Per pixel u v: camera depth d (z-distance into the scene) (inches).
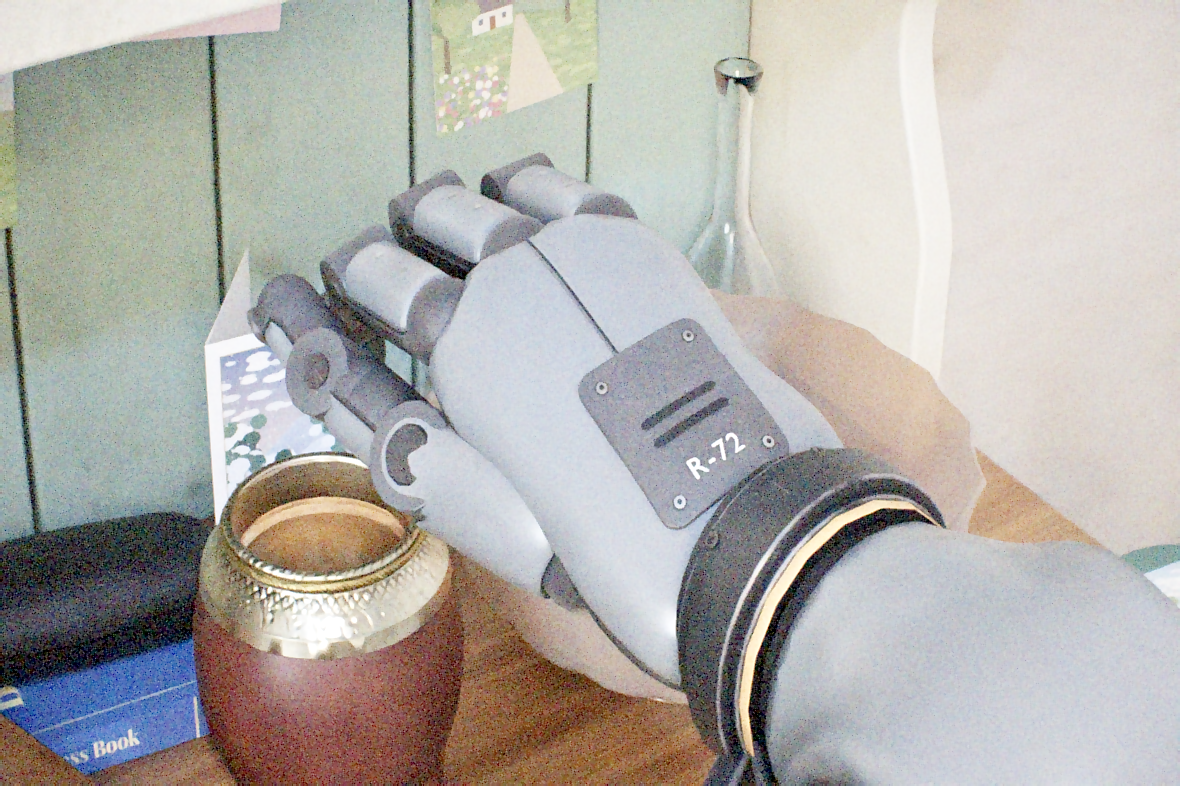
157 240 34.64
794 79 40.02
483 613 35.41
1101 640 14.41
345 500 29.76
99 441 35.35
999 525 38.05
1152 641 14.42
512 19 37.27
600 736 32.91
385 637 27.39
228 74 34.31
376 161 36.72
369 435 19.39
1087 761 13.92
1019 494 38.91
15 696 31.81
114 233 34.09
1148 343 54.83
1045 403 52.98
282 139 35.40
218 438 33.46
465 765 32.22
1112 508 56.58
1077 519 55.73
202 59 33.91
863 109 38.42
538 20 37.62
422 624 27.82
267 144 35.26
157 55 33.38
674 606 17.42
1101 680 14.21
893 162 38.01
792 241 41.21
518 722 33.11
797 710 15.72
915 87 37.49
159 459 36.23
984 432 51.87
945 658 14.67
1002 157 48.56
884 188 38.40
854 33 38.16
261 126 35.06
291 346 19.96
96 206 33.71
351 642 27.17
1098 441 55.02
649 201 40.82
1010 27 47.13
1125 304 53.57
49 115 32.59
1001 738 14.03
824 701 15.34
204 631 28.00
